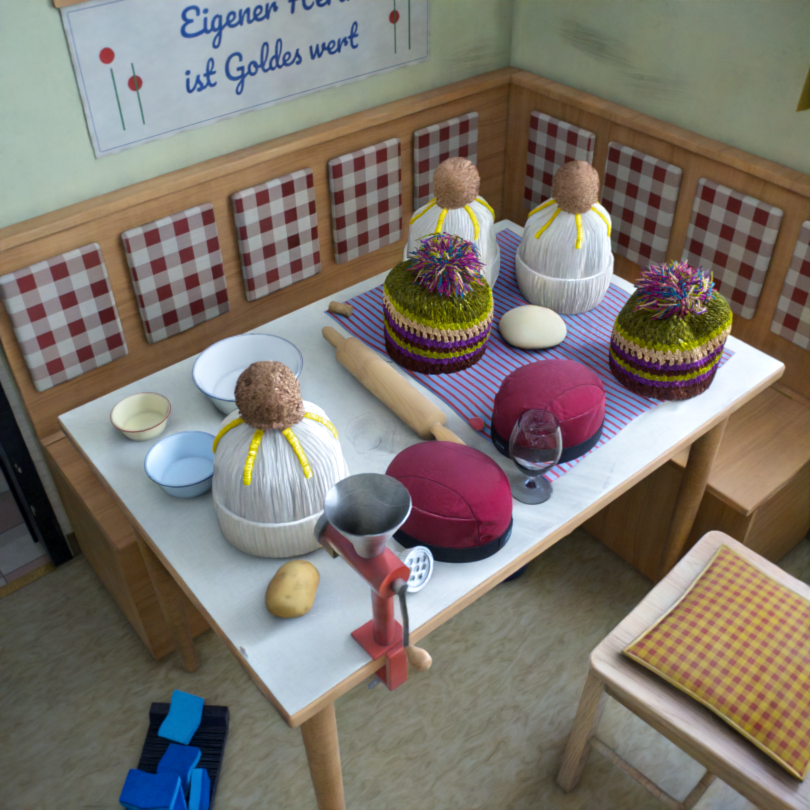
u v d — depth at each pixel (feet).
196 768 5.684
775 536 6.493
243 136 6.225
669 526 6.116
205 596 3.814
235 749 5.856
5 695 6.176
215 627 3.713
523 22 7.276
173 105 5.731
